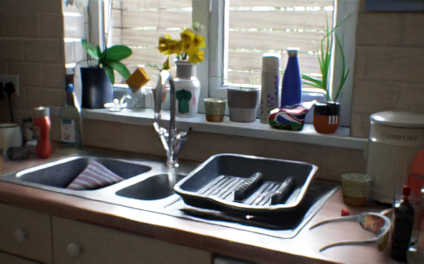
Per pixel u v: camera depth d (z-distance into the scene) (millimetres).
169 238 1196
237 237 1138
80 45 2100
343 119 1720
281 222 1251
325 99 1748
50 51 2048
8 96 2160
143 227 1226
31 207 1391
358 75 1519
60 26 2004
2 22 2143
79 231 1351
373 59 1492
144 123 1864
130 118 1889
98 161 1854
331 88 1736
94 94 2008
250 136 1682
